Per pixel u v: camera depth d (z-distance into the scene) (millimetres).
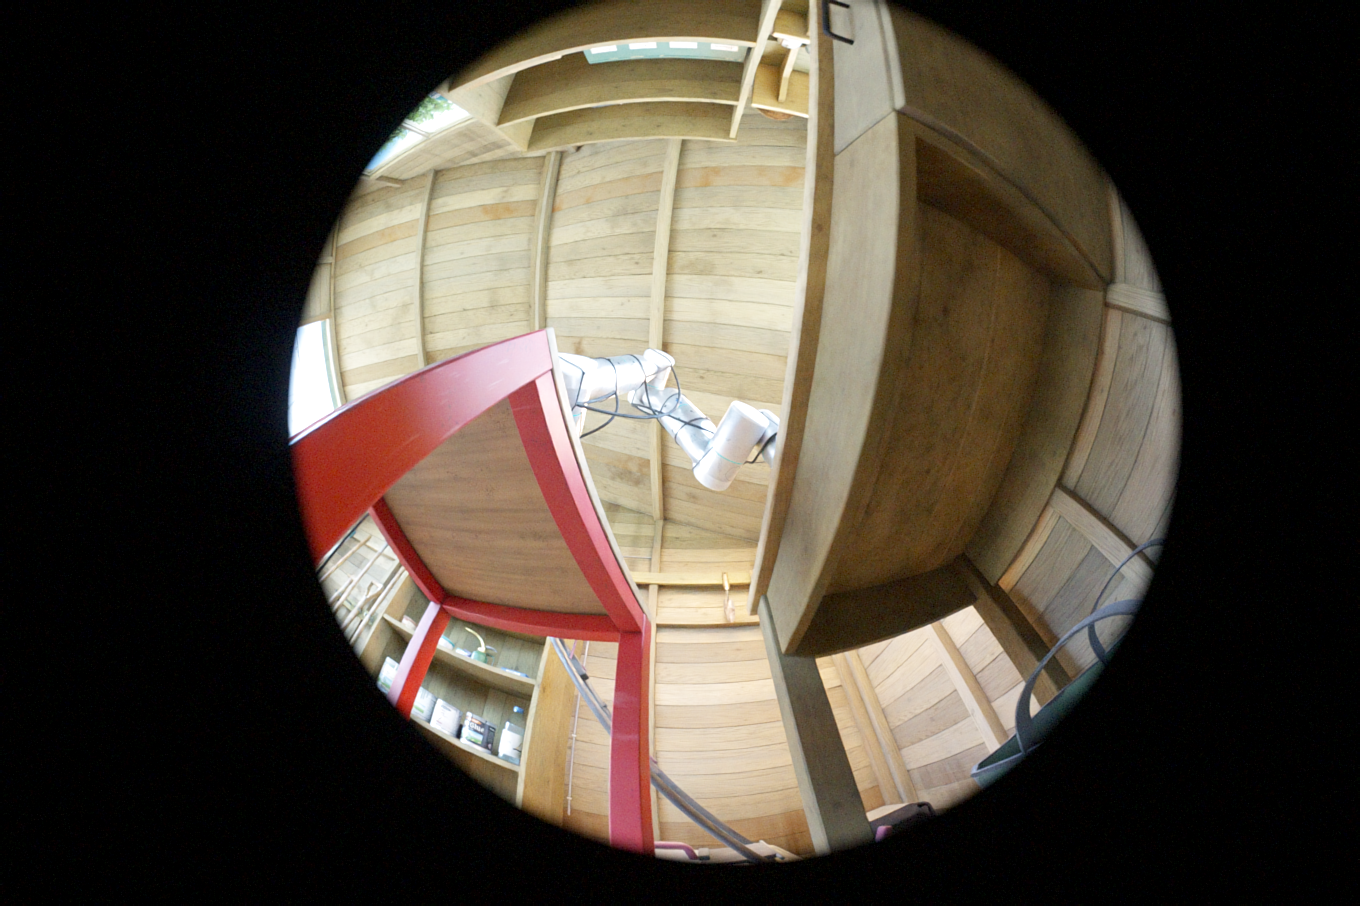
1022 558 450
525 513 266
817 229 289
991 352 374
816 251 299
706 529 1950
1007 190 163
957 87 106
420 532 261
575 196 1388
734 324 1464
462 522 262
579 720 687
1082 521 290
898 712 666
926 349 358
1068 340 319
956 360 371
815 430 342
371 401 53
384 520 222
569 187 1371
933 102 118
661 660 1061
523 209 1371
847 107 196
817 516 321
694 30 280
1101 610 79
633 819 87
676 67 501
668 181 1216
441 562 285
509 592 314
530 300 1612
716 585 1533
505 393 150
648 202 1329
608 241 1453
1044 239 206
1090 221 156
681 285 1456
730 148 1137
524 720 563
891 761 516
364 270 800
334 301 679
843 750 215
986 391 400
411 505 244
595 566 262
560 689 677
